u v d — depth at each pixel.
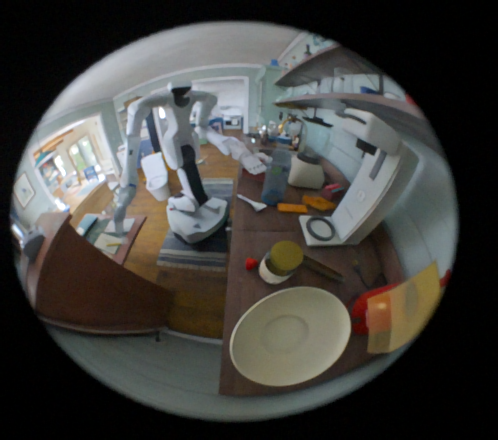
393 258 0.260
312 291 0.235
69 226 0.233
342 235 0.386
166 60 0.656
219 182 2.296
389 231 0.324
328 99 0.299
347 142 0.527
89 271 0.302
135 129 0.494
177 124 0.586
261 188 0.629
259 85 1.462
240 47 0.537
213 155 3.284
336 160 0.686
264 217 0.500
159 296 0.808
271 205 0.546
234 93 4.667
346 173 0.611
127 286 0.514
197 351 0.474
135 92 1.513
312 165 0.543
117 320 0.356
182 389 0.094
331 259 0.370
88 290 0.267
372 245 0.387
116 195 2.028
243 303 0.298
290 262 0.243
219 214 1.321
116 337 0.290
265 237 0.440
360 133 0.141
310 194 0.606
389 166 0.163
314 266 0.357
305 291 0.241
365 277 0.303
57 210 0.880
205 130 0.722
